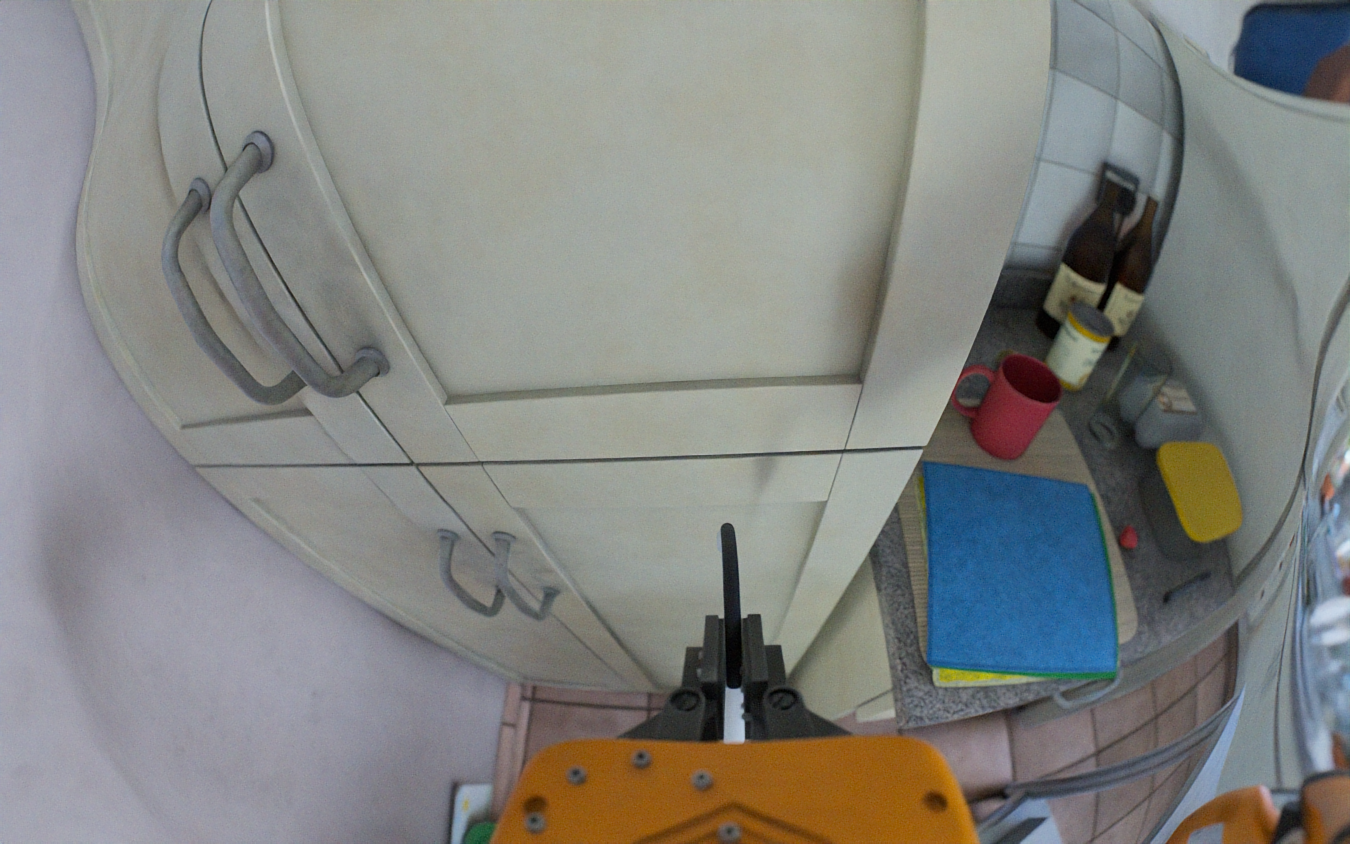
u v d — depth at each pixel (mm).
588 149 148
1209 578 287
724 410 243
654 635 621
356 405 249
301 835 339
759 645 143
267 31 80
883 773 75
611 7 108
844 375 229
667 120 139
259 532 444
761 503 315
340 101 122
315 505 379
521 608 388
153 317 190
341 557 485
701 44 118
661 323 210
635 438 264
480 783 867
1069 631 313
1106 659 285
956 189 141
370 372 211
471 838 712
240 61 85
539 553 396
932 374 214
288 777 375
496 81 126
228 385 247
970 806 792
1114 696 538
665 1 107
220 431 279
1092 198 483
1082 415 484
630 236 176
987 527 400
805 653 791
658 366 231
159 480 295
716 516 345
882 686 381
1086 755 761
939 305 182
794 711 114
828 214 164
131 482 251
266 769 343
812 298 195
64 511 117
